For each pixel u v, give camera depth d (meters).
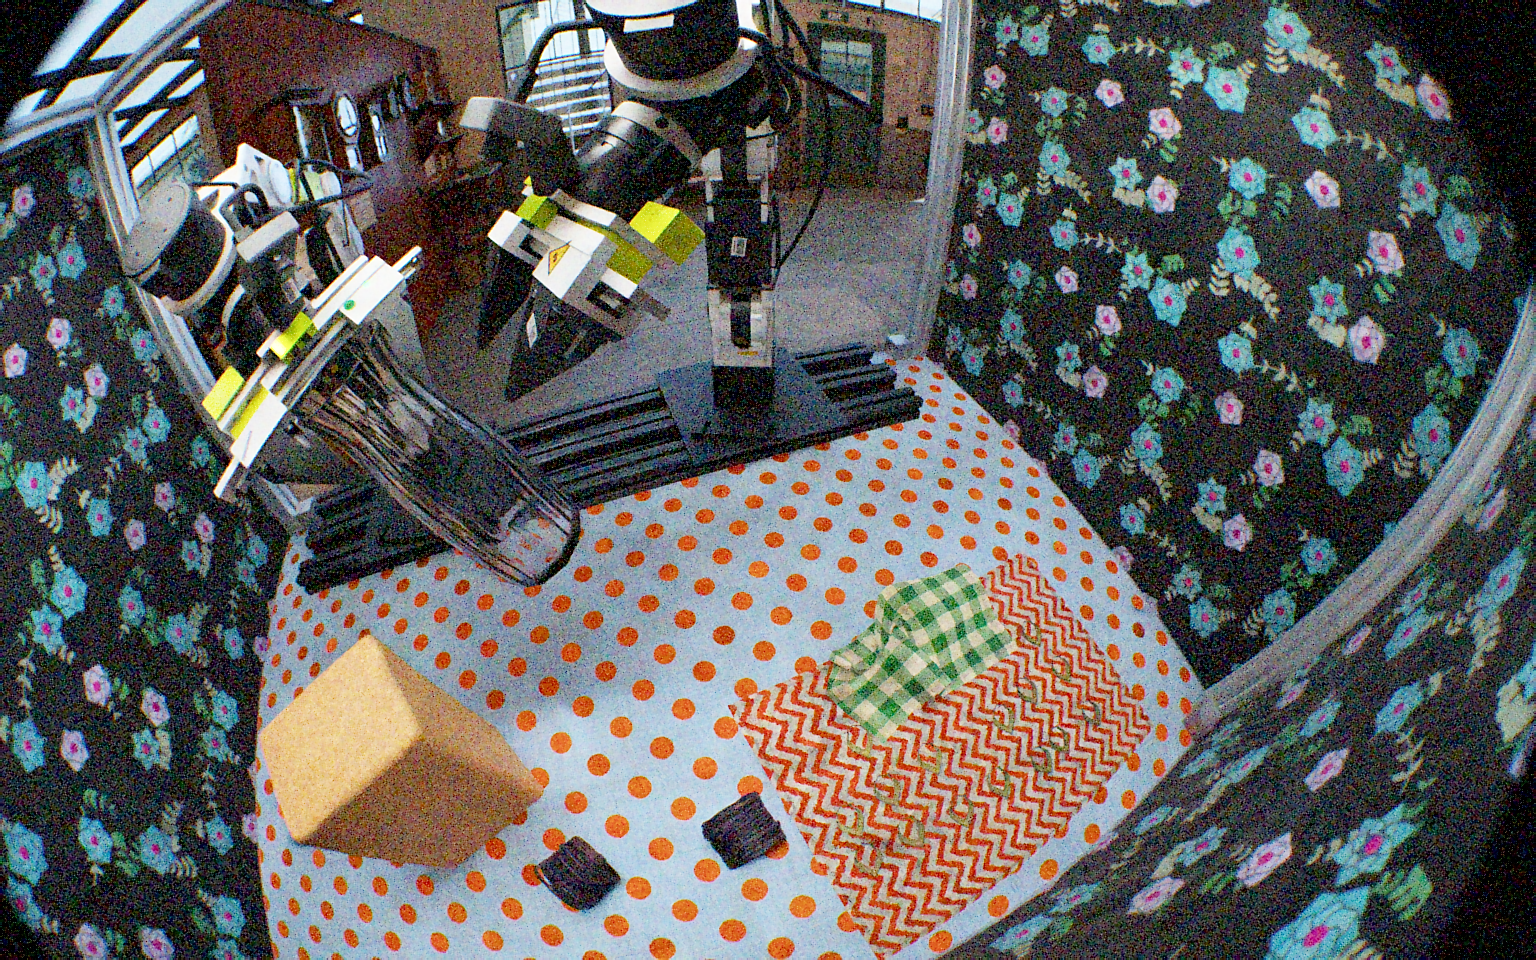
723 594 0.558
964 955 0.258
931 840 0.361
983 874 0.329
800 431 0.668
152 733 0.197
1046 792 0.373
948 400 0.792
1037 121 0.414
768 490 0.660
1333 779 0.085
